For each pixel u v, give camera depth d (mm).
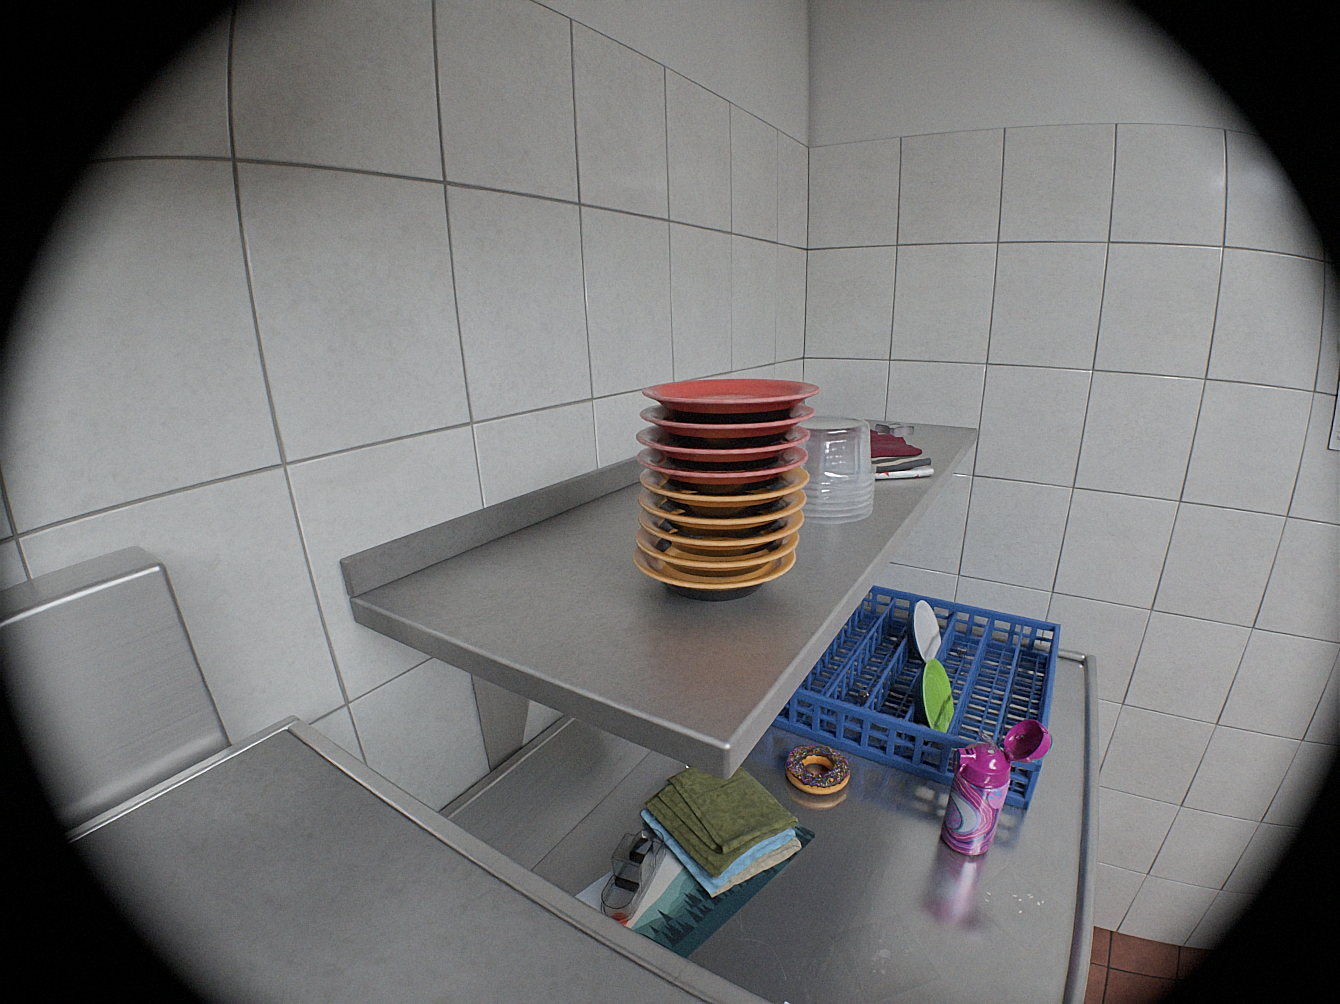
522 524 715
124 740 344
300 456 498
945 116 1116
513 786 759
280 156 433
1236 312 962
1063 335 1136
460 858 318
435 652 493
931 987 632
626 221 808
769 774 994
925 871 793
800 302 1363
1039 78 1007
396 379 564
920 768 966
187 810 338
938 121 1126
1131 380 1094
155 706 361
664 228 883
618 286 817
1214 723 1174
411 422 586
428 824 341
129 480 388
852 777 979
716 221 1002
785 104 1149
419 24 501
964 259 1188
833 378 1411
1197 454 1067
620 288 821
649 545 529
